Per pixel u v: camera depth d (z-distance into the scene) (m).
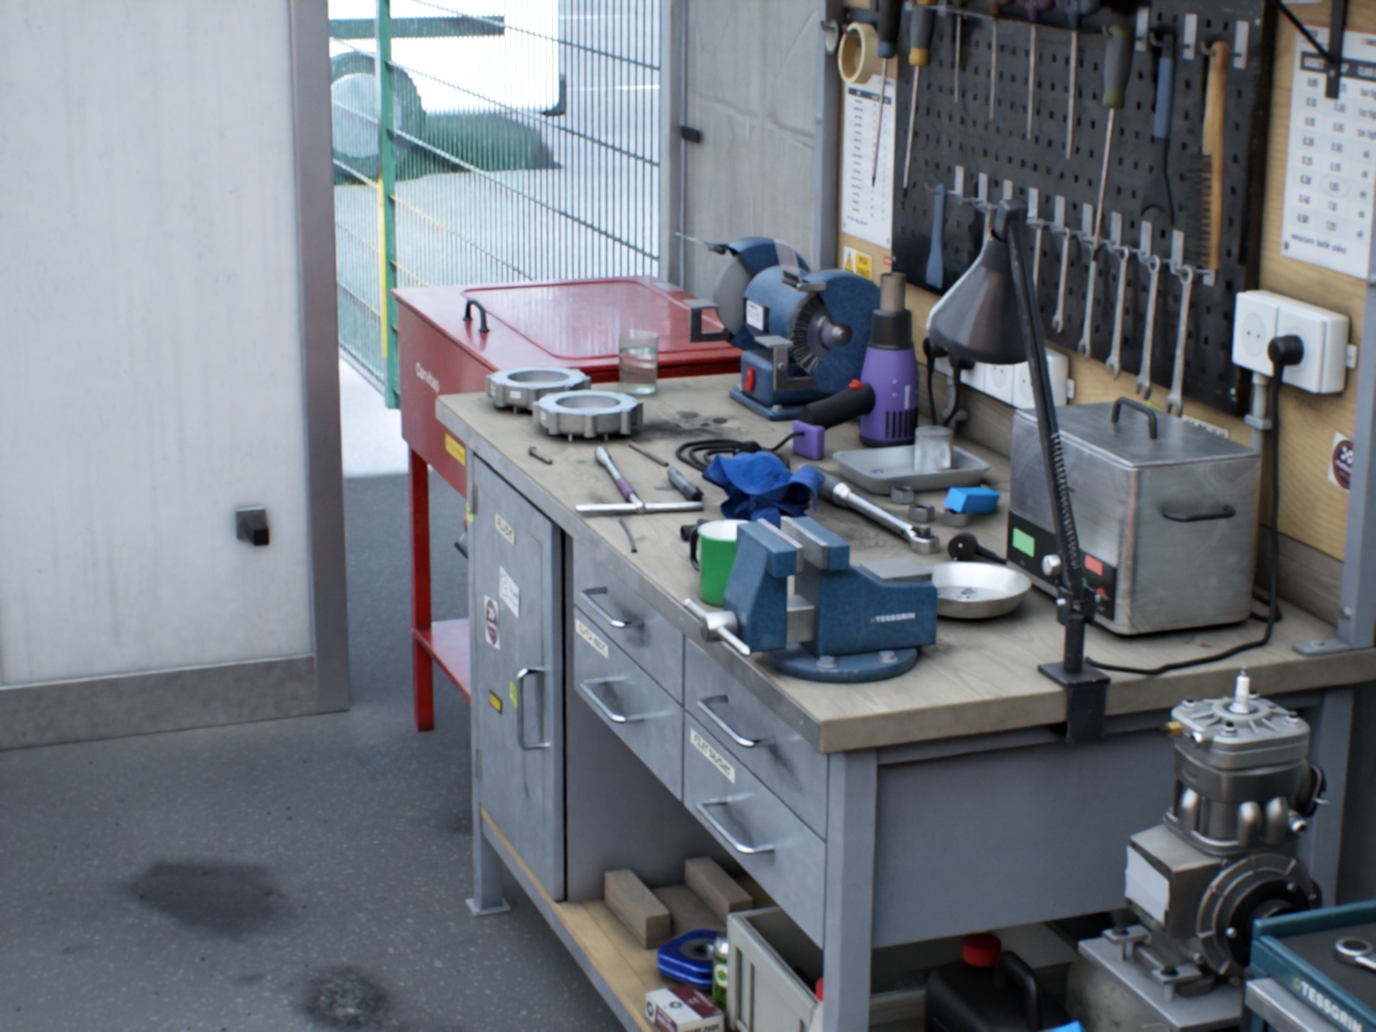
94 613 4.845
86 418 4.741
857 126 3.976
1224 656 2.741
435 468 4.577
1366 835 2.964
